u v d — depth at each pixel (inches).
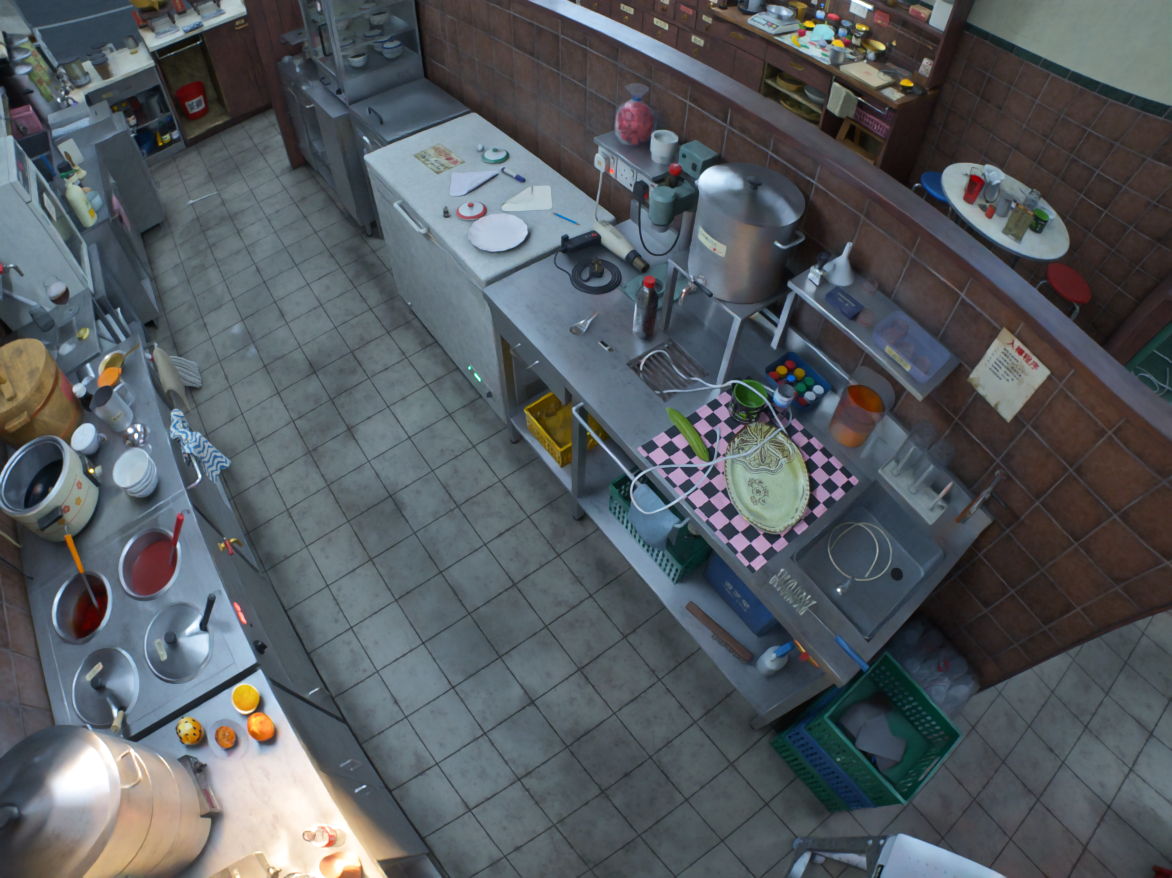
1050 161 108.21
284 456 106.45
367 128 106.41
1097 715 78.68
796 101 146.10
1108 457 43.78
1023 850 69.10
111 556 60.18
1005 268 48.06
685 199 69.12
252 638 61.45
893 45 124.77
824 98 137.99
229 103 164.22
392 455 106.75
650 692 85.72
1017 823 71.04
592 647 89.42
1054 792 72.98
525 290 80.24
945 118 124.85
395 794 77.05
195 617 56.78
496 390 102.05
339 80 106.09
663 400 71.03
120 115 123.83
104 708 50.44
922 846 46.44
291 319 124.21
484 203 90.23
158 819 38.37
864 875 69.11
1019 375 49.06
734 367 73.64
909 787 58.75
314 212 143.74
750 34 135.56
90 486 62.01
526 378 102.46
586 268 82.48
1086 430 44.85
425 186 92.91
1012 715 79.97
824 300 58.25
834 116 136.71
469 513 101.02
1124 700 79.72
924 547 63.06
